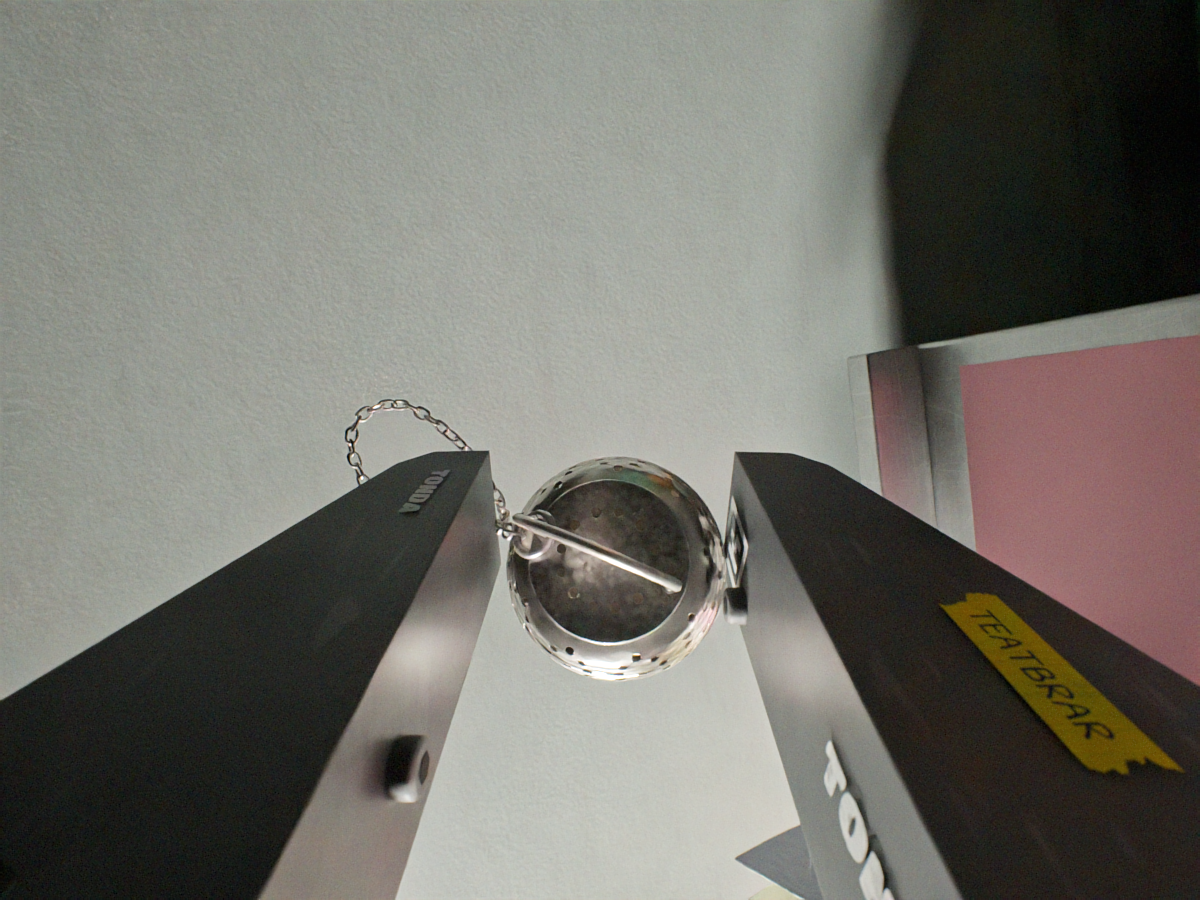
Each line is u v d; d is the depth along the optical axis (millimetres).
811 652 57
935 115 337
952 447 286
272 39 205
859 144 315
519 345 245
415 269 227
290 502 213
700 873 294
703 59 274
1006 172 364
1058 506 242
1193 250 457
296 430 213
